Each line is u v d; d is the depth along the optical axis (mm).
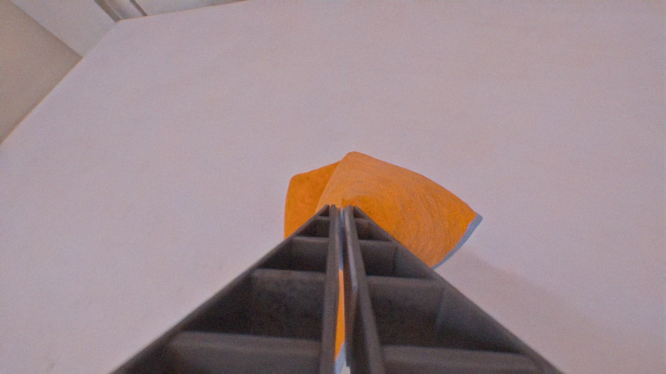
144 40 468
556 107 199
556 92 205
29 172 351
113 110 374
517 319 144
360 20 323
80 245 259
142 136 323
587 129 185
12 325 233
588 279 144
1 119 755
